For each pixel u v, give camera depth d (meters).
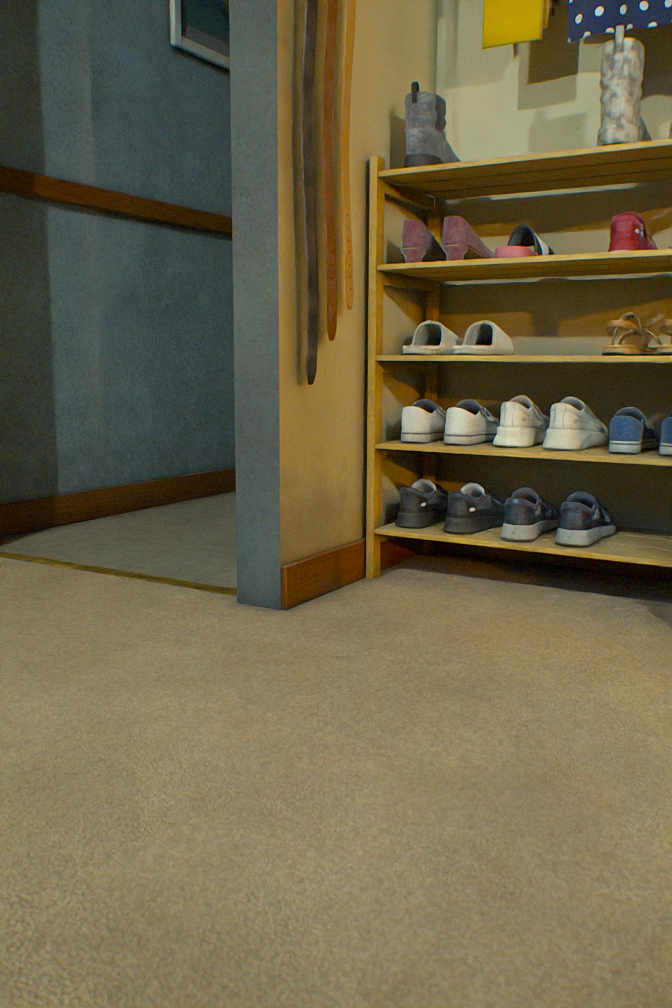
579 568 2.047
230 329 3.149
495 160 1.686
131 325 2.734
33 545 2.278
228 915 0.768
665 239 1.874
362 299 1.868
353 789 0.994
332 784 1.005
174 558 2.137
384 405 1.990
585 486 2.026
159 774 1.027
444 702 1.247
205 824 0.918
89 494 2.628
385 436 2.006
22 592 1.821
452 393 2.157
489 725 1.169
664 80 1.835
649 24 1.668
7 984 0.682
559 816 0.937
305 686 1.306
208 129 2.962
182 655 1.439
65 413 2.541
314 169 1.675
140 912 0.771
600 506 1.923
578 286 1.975
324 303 1.743
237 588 1.746
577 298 1.980
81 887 0.807
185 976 0.692
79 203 2.501
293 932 0.745
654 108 1.851
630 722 1.181
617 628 1.595
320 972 0.697
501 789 0.995
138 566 2.053
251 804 0.959
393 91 1.907
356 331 1.858
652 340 1.913
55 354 2.493
